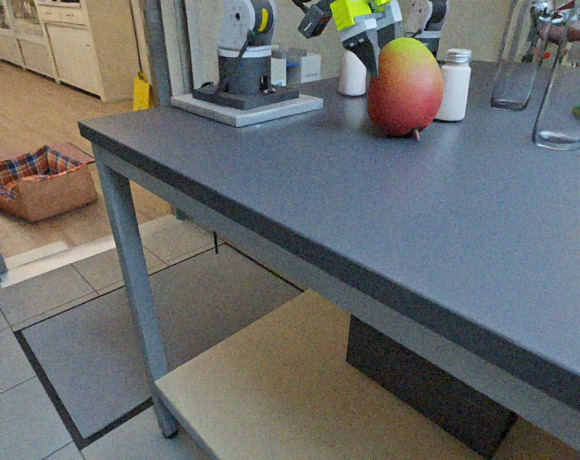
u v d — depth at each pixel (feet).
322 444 2.757
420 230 1.237
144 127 2.167
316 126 2.211
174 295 5.281
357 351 3.229
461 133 2.119
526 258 1.109
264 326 3.738
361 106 2.619
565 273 1.049
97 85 14.683
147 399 3.923
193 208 1.714
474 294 0.973
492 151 1.875
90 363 4.295
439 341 1.024
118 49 14.212
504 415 2.448
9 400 3.929
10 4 19.079
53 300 5.218
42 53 17.744
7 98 15.125
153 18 5.596
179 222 7.023
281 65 5.782
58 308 5.087
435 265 1.077
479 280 1.021
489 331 0.875
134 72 14.862
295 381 3.207
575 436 0.853
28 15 19.353
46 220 7.054
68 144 10.512
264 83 2.448
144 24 5.733
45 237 6.563
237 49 2.314
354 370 3.306
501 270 1.059
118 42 14.130
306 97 2.568
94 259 6.033
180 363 4.307
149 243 6.435
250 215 1.370
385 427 2.869
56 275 5.682
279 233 1.289
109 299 5.200
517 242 1.181
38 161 8.078
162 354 3.151
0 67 21.317
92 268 5.835
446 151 1.871
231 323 4.840
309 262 1.232
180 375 3.247
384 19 2.028
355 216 1.313
